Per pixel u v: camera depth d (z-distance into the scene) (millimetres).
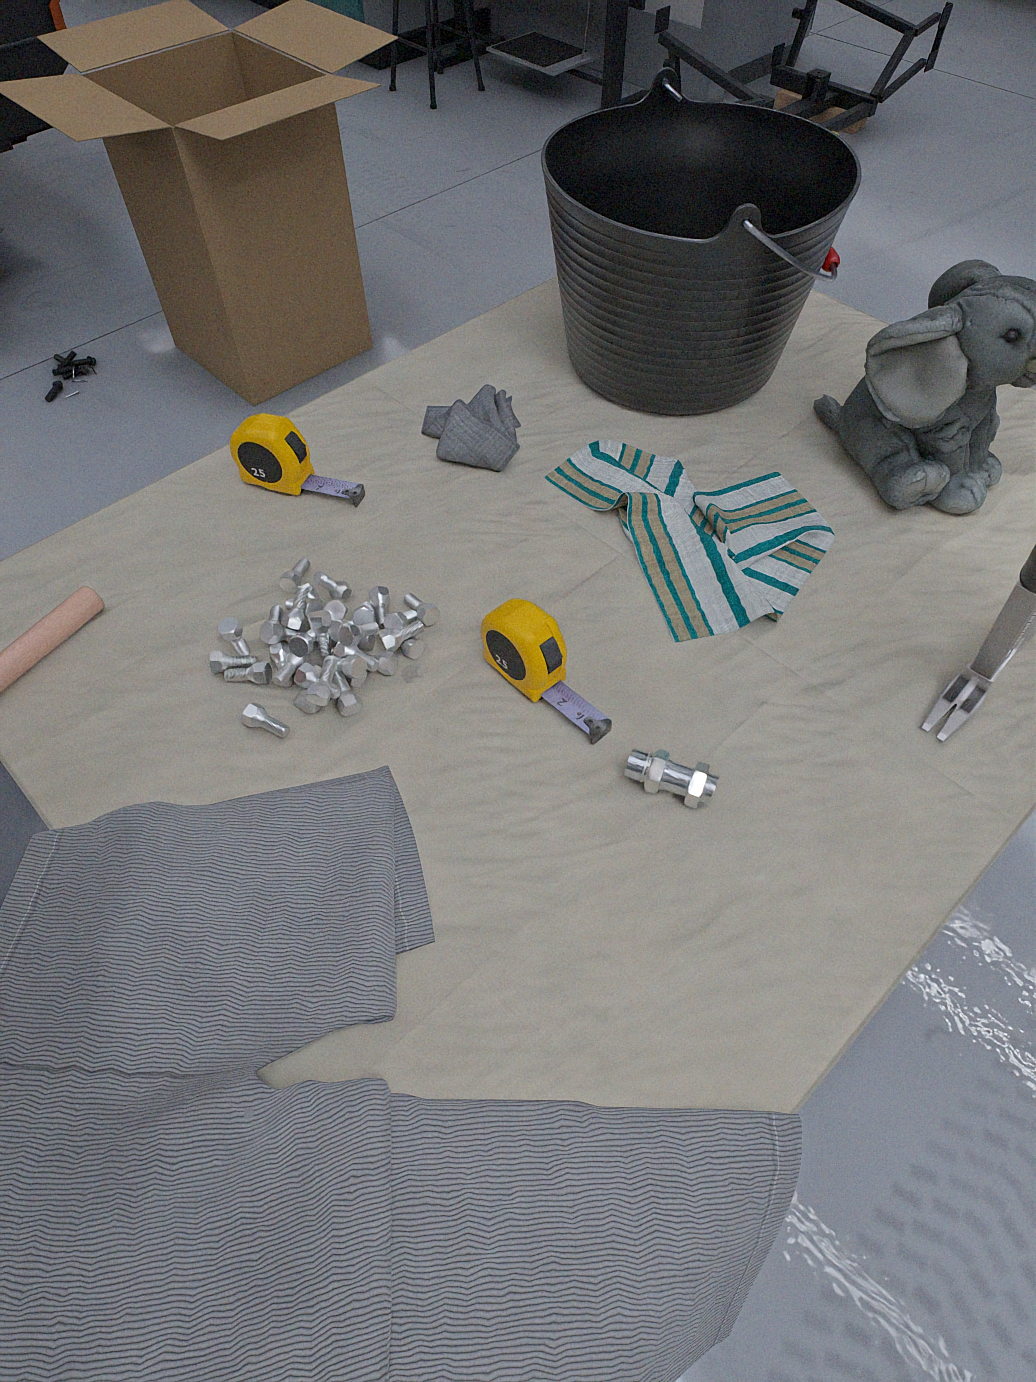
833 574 865
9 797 720
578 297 945
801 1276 1162
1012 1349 1115
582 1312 505
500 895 665
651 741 748
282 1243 524
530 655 723
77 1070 586
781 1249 1181
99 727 760
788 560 875
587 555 883
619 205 1068
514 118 3406
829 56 3777
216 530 908
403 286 2666
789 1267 1168
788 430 1001
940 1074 1312
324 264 2208
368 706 772
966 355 802
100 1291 516
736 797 715
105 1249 526
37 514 2063
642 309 894
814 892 665
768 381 1058
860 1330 1127
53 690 785
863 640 814
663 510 900
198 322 2259
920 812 706
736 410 1024
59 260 2772
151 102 2078
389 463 970
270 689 784
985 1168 1237
